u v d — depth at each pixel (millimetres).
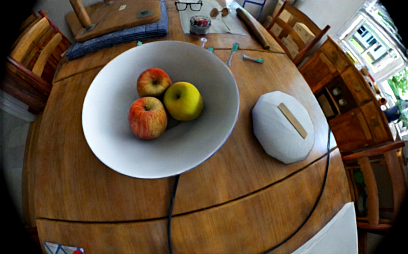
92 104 177
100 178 201
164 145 220
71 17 784
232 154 262
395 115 426
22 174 538
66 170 187
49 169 174
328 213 224
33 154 666
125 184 207
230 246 185
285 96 291
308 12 1183
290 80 389
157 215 196
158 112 190
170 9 494
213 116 239
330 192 249
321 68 1069
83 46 292
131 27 346
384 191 584
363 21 594
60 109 235
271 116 257
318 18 1089
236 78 347
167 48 252
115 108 220
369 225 217
